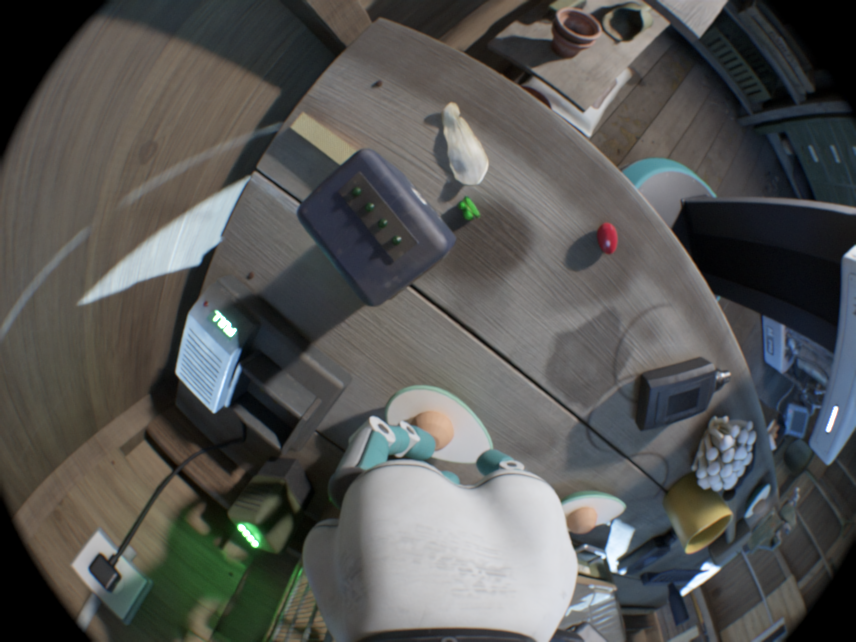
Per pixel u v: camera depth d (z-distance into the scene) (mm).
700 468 249
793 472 826
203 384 247
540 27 407
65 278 113
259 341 262
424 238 136
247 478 364
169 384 401
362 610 52
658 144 849
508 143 220
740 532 322
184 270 314
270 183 245
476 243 249
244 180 317
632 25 352
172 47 83
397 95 213
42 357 97
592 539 357
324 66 264
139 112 106
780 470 992
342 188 131
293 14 152
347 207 134
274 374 255
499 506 80
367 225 136
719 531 228
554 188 227
